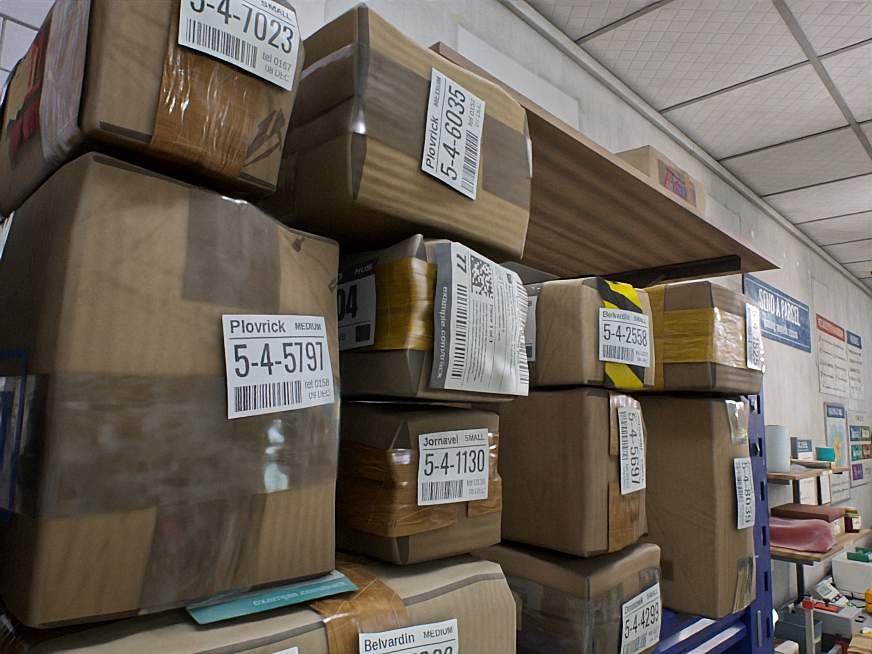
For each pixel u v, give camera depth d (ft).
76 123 0.689
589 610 1.260
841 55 6.586
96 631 0.678
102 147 0.719
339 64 0.942
